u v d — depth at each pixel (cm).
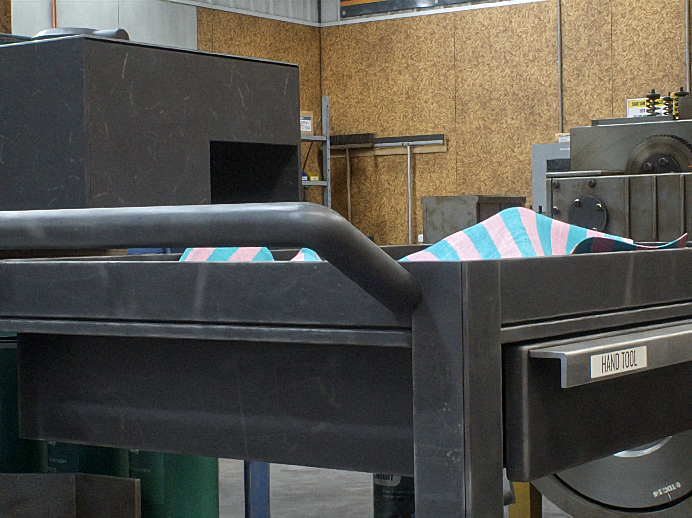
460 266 83.6
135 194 132.7
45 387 112.1
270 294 92.2
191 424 103.5
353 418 95.4
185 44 982.1
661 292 107.1
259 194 156.1
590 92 979.0
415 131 1060.5
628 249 110.6
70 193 128.7
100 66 129.1
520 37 1008.4
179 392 104.1
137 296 98.8
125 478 167.6
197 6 992.2
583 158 318.7
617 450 100.3
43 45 130.4
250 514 176.5
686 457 290.4
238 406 101.0
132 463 173.1
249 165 156.7
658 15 949.6
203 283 95.4
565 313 94.3
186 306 96.3
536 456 90.6
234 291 93.9
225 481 520.5
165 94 136.1
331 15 1103.2
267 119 148.6
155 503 171.0
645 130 310.2
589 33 978.2
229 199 158.5
